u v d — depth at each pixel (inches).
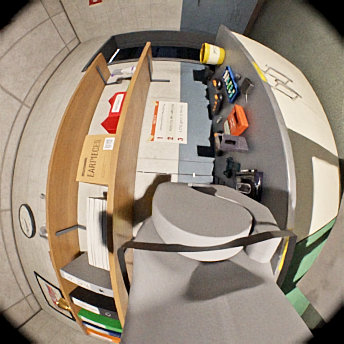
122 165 16.60
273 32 16.29
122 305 11.35
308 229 7.36
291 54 15.48
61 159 17.92
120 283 12.89
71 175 21.32
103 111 27.41
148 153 25.79
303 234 7.28
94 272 14.72
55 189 16.42
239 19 23.97
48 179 14.88
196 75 30.39
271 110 8.66
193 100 28.60
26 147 25.27
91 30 31.48
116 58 92.74
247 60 10.13
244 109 13.68
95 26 29.59
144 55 18.37
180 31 37.13
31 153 24.99
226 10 20.89
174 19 33.01
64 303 12.85
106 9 20.08
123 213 17.44
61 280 11.89
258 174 10.66
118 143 14.90
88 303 10.45
